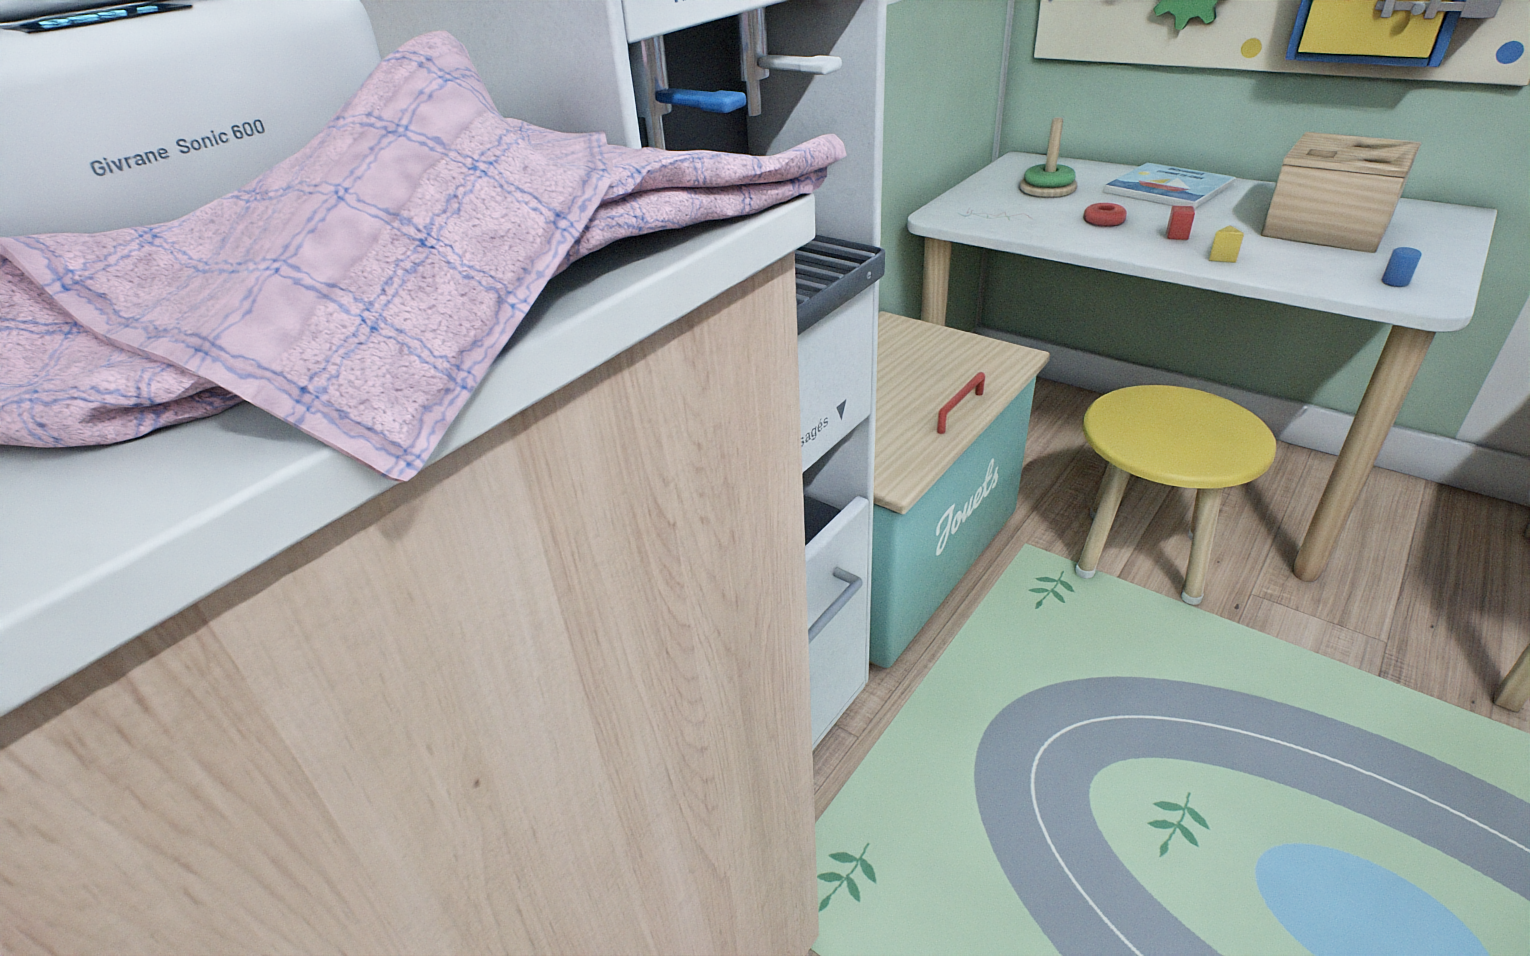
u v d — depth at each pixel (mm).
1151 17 1466
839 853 1067
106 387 253
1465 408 1481
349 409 260
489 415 301
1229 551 1452
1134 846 1046
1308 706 1189
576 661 407
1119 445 1278
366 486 271
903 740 1195
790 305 453
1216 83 1469
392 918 363
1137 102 1560
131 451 264
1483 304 1392
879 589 1176
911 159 1498
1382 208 1189
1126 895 999
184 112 334
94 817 249
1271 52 1387
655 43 603
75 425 254
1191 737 1164
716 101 583
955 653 1315
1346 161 1199
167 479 250
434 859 372
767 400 466
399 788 342
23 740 227
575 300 332
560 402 343
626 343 345
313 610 284
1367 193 1192
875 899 1017
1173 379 1766
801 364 789
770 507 507
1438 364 1473
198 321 265
